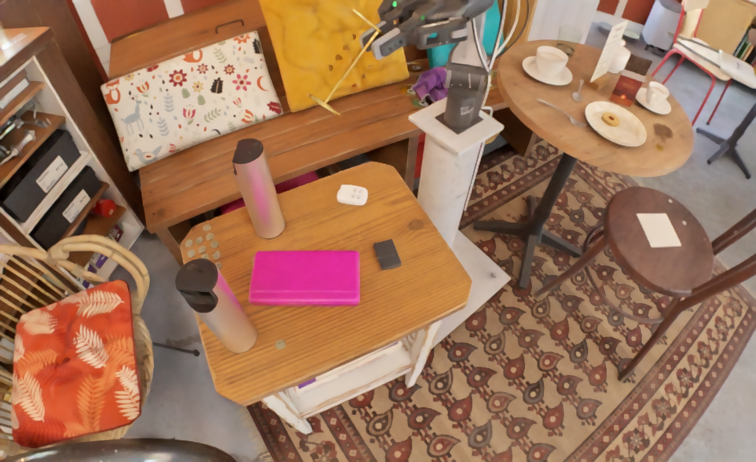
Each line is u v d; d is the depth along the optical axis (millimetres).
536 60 965
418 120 911
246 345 621
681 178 1814
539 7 2173
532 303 1417
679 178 1813
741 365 1219
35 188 1053
